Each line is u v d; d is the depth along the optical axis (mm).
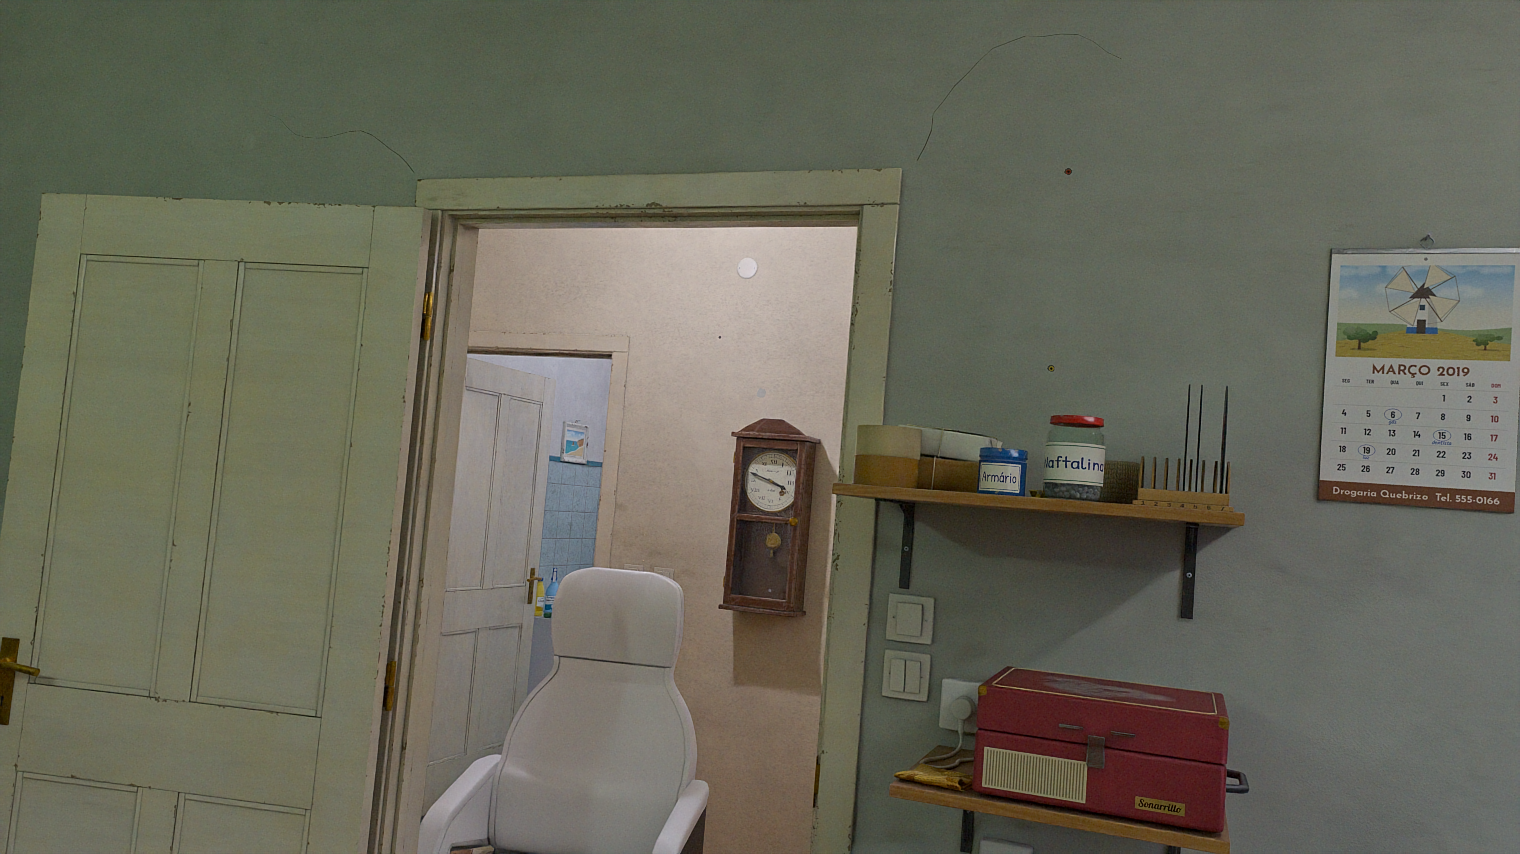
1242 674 1867
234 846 2380
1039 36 2064
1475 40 1832
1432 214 1831
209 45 2730
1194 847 1549
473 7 2486
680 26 2312
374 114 2552
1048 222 2032
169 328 2499
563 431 6435
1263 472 1881
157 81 2776
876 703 2064
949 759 1905
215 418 2455
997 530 2017
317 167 2593
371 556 2363
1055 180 2034
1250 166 1927
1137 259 1975
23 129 2913
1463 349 1797
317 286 2440
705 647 4448
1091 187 2012
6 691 2495
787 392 4422
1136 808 1582
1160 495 1696
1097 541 1959
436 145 2489
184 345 2489
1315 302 1876
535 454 5830
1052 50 2055
